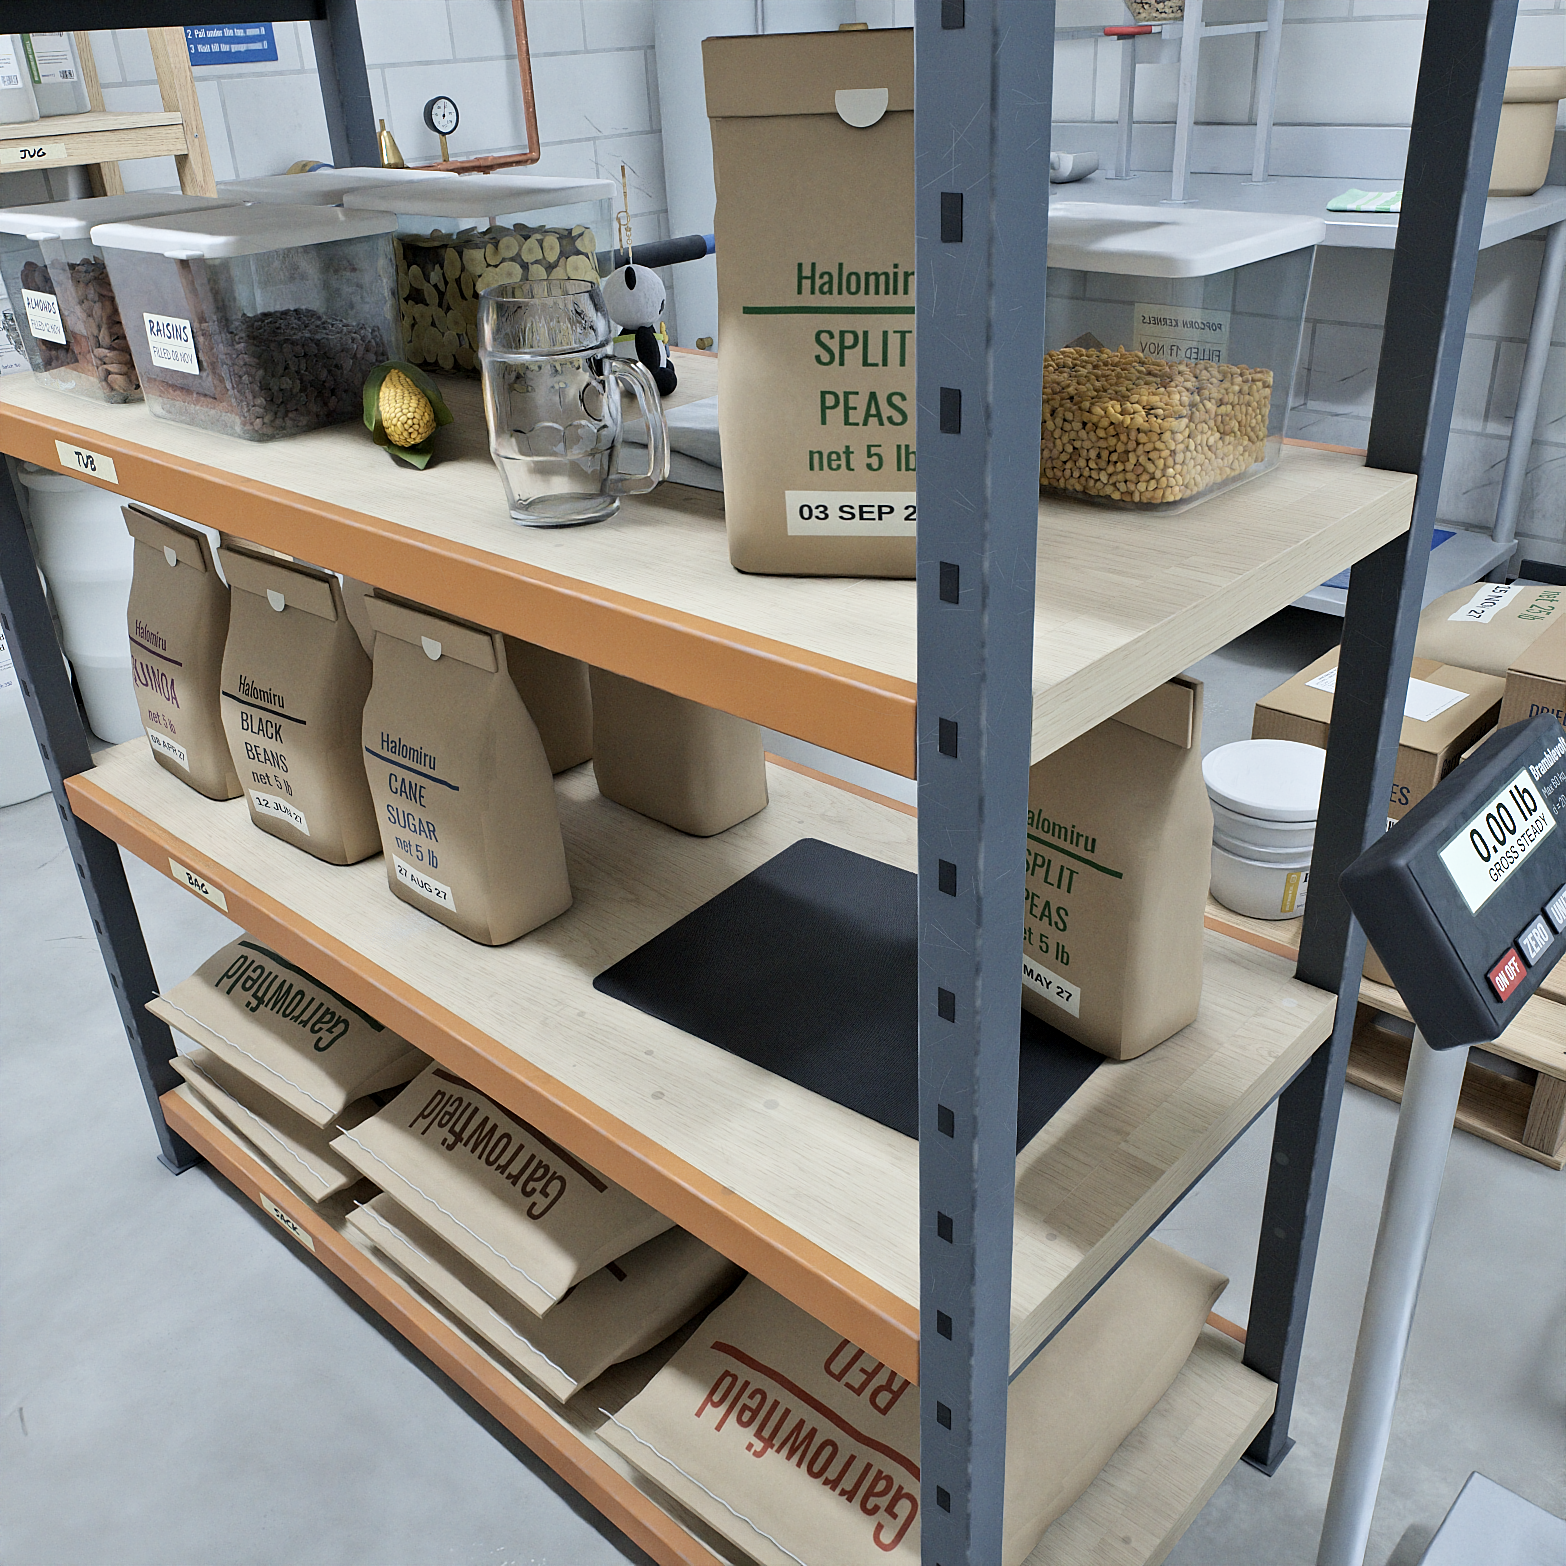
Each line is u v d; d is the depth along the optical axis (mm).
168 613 1519
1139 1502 1280
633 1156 1054
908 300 778
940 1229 834
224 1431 1533
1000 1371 895
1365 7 3020
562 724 1568
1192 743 1012
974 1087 771
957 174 578
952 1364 875
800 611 814
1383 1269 1004
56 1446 1526
